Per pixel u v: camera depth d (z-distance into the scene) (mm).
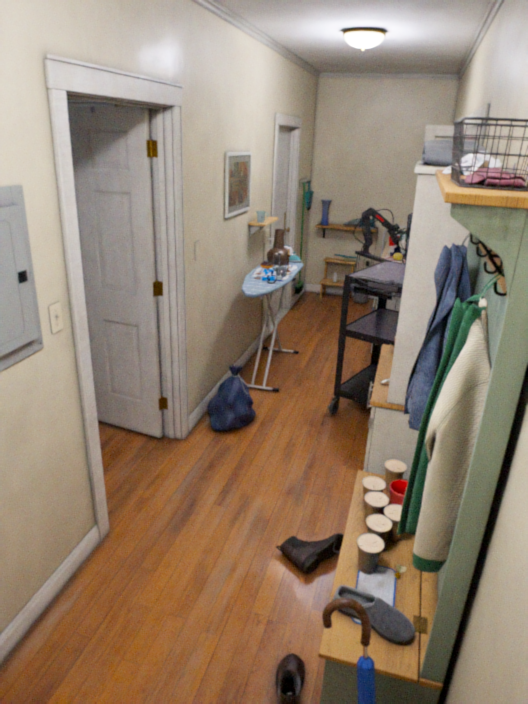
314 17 3251
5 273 1712
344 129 6106
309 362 4763
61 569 2291
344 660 1533
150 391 3363
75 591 2296
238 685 1922
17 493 1956
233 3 2976
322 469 3228
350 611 1662
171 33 2592
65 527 2299
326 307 6332
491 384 1116
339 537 2550
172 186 2858
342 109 6032
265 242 4744
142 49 2357
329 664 1568
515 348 1074
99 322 3334
